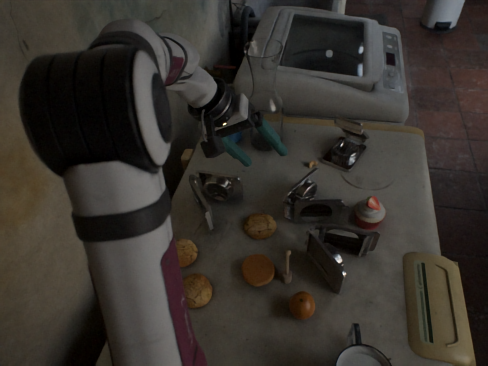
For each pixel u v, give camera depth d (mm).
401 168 917
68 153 184
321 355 633
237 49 1653
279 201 872
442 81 2695
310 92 1107
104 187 190
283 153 619
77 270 758
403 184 881
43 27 598
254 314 690
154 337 221
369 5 3662
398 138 992
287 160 964
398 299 690
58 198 678
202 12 1277
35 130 176
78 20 676
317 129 1040
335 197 868
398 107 1088
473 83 2650
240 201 881
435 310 665
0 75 530
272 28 1311
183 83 462
